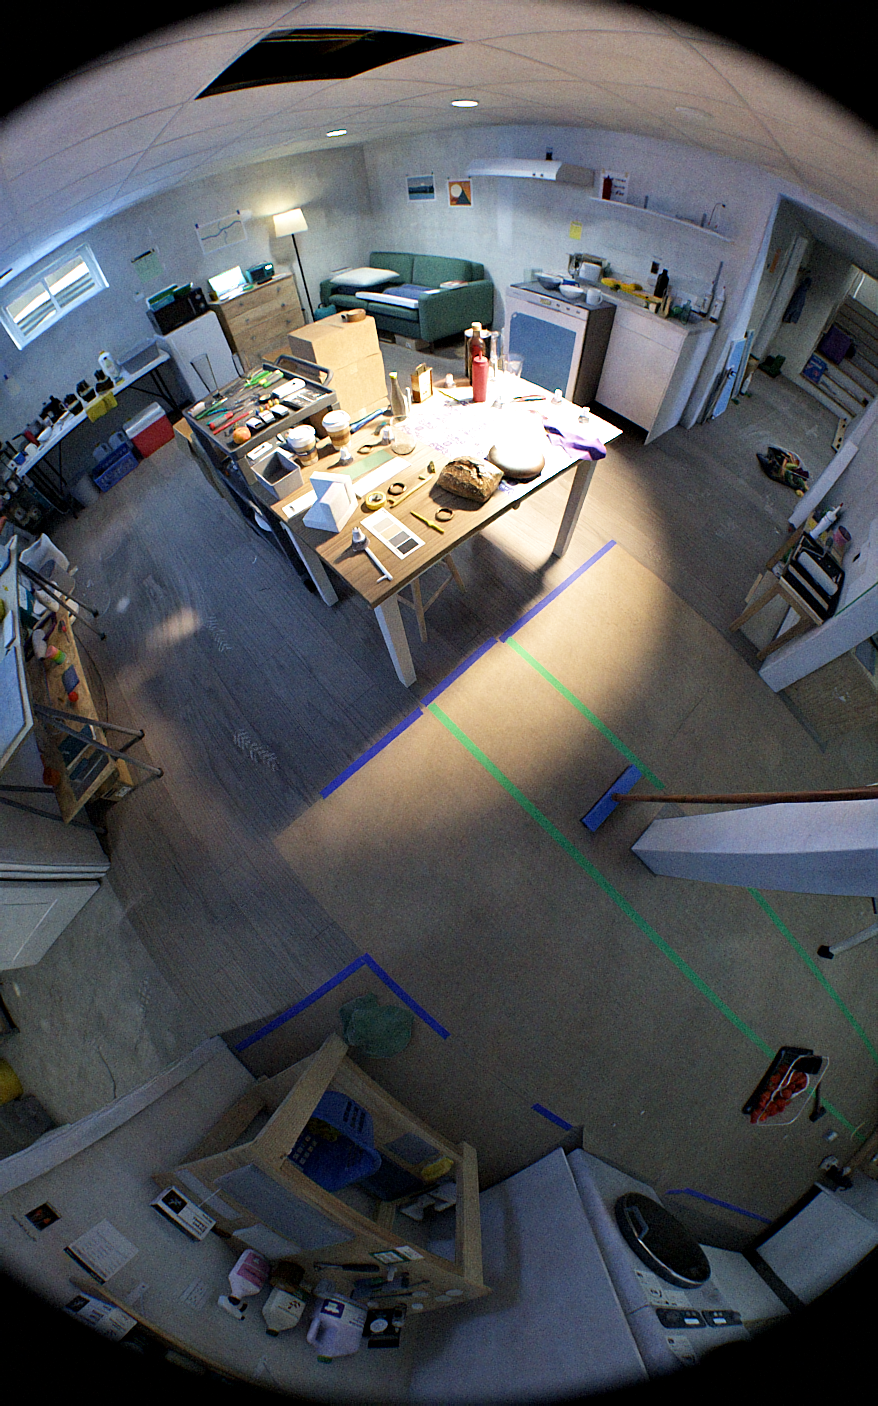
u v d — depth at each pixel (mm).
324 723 1648
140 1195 292
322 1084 888
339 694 1687
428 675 1691
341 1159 809
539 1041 1162
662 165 630
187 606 1912
